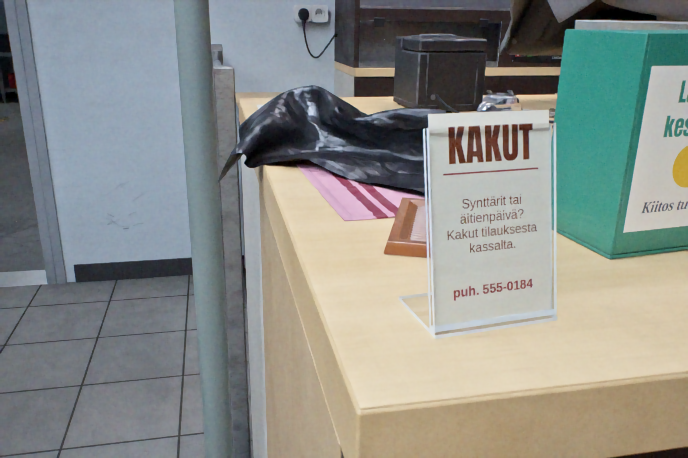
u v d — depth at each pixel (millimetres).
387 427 268
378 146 696
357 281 388
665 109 400
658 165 413
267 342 777
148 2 2320
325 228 484
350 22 2205
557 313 350
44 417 1737
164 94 2438
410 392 275
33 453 1595
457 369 293
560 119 463
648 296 373
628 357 305
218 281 865
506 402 277
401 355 304
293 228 483
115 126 2440
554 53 1186
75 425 1705
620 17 1082
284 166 678
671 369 295
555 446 291
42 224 2493
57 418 1734
